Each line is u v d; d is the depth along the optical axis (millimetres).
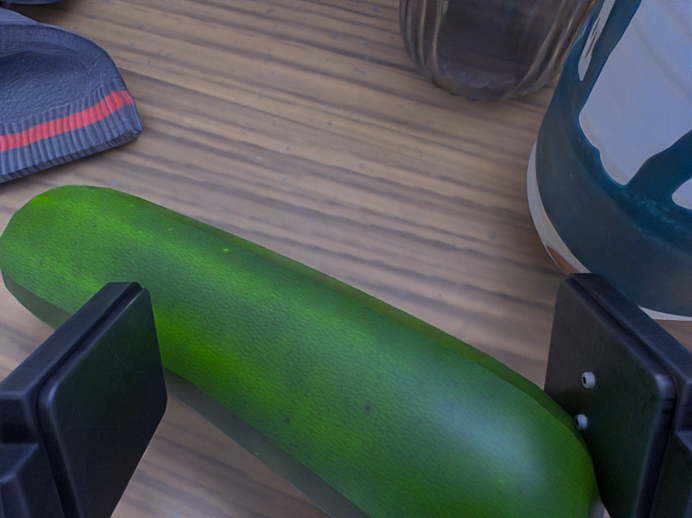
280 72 192
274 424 101
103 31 201
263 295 111
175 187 173
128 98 175
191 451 139
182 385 112
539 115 183
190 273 115
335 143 179
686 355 74
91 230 119
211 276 114
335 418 96
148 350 104
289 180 173
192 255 117
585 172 107
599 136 101
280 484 136
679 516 70
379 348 101
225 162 176
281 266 119
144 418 102
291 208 169
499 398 93
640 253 108
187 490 135
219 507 134
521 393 95
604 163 102
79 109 177
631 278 118
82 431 79
